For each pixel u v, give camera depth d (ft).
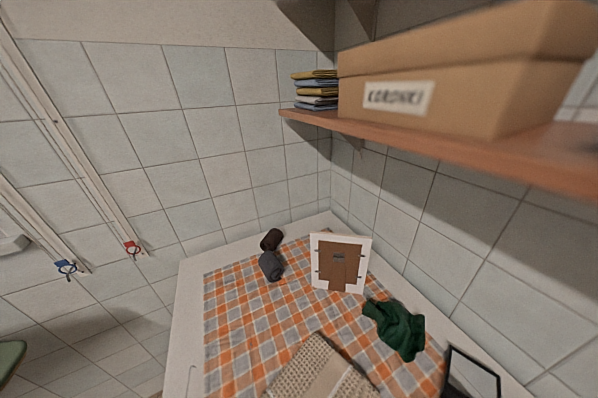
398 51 0.786
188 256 2.469
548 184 0.454
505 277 1.249
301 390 1.229
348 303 1.773
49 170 1.572
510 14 0.503
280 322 1.650
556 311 1.073
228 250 2.434
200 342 1.545
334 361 1.345
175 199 2.105
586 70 0.808
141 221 2.045
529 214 1.074
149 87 1.630
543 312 1.123
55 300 1.996
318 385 1.247
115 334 2.473
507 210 1.156
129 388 2.975
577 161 0.446
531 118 0.708
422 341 1.419
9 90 1.320
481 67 0.586
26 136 1.441
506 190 1.137
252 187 2.463
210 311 1.759
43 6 1.242
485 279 1.359
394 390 1.255
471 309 1.503
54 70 1.370
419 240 1.783
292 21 1.892
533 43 0.483
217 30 1.671
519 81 0.539
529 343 1.221
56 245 1.793
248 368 1.385
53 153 1.541
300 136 2.462
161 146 1.844
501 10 0.515
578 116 0.854
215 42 1.699
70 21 1.313
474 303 1.471
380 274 2.035
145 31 1.486
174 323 1.682
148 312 2.554
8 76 1.295
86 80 1.457
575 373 1.066
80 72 1.427
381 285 1.919
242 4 1.673
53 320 2.069
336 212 3.099
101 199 1.799
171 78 1.669
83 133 1.570
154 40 1.528
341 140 2.493
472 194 1.301
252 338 1.553
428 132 0.772
